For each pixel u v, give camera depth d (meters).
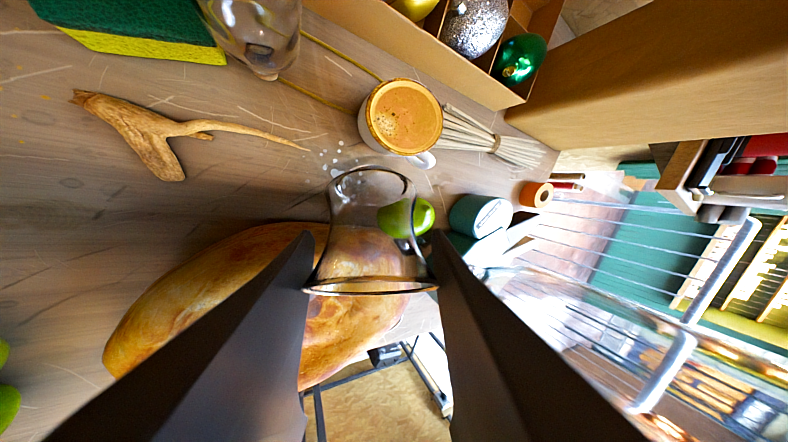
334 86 0.145
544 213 2.215
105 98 0.092
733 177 0.350
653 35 0.141
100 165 0.105
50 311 0.113
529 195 0.288
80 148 0.101
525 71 0.168
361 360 1.490
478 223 0.209
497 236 0.231
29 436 0.125
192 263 0.112
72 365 0.124
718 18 0.119
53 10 0.073
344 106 0.152
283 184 0.148
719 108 0.151
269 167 0.141
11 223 0.098
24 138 0.093
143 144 0.102
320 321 0.178
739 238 0.847
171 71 0.107
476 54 0.155
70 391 0.128
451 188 0.231
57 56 0.090
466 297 0.050
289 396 0.069
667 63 0.133
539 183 0.291
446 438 1.095
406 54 0.152
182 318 0.105
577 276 3.521
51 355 0.119
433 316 0.293
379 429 1.084
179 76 0.109
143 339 0.104
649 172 0.692
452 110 0.180
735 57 0.112
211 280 0.106
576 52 0.182
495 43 0.164
